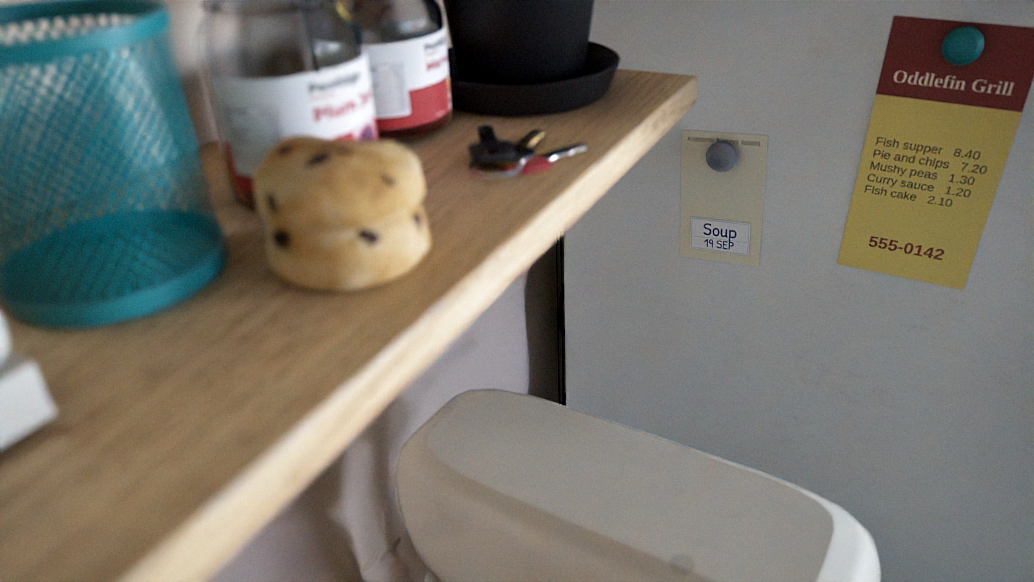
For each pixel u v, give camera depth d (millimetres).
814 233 691
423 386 726
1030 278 627
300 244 286
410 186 292
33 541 194
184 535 195
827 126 644
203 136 446
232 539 210
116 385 249
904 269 669
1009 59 564
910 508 777
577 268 826
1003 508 731
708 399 828
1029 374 663
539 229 347
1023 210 606
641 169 739
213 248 308
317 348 262
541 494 478
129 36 251
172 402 240
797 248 705
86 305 274
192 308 288
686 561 430
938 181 624
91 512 202
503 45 454
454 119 466
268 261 318
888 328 701
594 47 528
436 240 329
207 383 248
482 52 462
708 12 644
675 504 467
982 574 775
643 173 740
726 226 725
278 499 224
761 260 726
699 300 777
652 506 466
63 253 325
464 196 367
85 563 187
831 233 684
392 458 703
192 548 198
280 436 224
